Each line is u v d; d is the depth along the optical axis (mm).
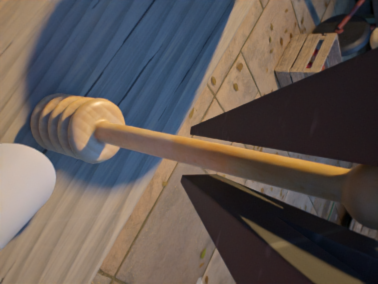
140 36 148
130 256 1377
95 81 134
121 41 141
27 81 114
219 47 193
